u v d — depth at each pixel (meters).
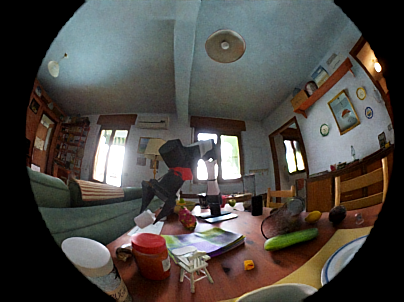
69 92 1.260
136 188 0.959
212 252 0.201
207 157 0.616
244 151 2.963
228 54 1.060
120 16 0.544
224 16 0.881
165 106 2.690
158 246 0.120
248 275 0.103
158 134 2.709
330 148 1.197
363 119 0.508
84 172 1.814
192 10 0.666
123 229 0.303
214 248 0.222
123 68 1.448
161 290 0.053
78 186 0.243
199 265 0.112
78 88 1.346
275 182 2.605
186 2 0.558
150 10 0.654
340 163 0.874
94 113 2.441
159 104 2.595
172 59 1.525
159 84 2.009
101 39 0.721
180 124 2.917
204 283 0.090
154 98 2.375
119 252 0.106
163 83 2.000
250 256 0.175
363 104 0.464
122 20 0.623
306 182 1.306
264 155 3.033
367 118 0.425
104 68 1.272
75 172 1.547
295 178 2.950
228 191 2.445
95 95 1.806
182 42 1.065
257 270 0.112
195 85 2.129
